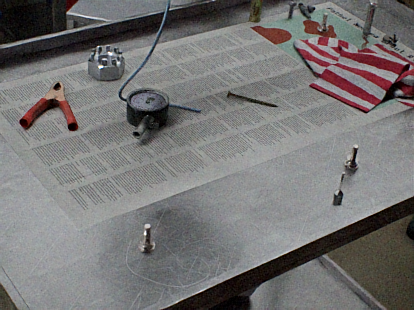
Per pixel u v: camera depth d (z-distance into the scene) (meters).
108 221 0.857
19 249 0.810
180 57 1.167
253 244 0.845
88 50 1.162
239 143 0.997
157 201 0.891
